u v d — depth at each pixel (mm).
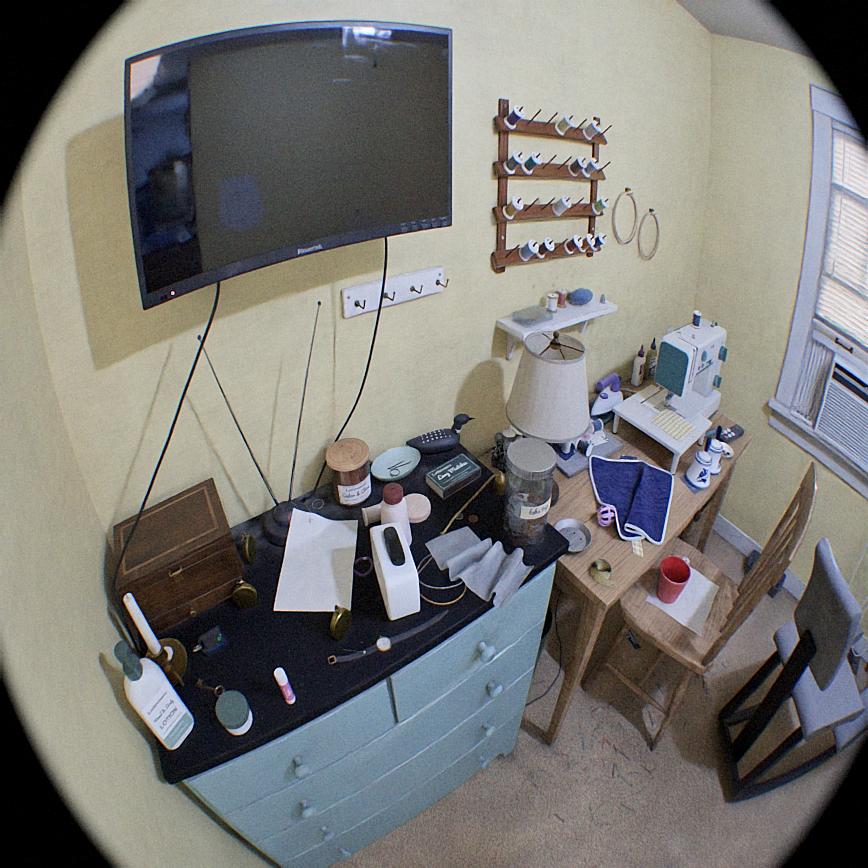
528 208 1045
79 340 570
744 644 1550
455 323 1096
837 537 1433
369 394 1024
